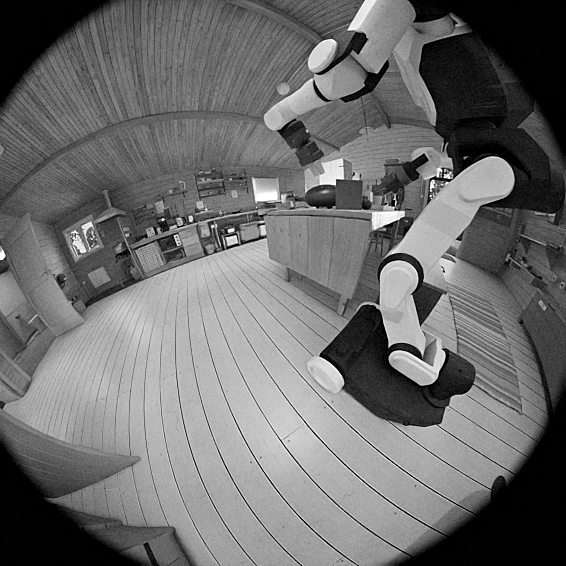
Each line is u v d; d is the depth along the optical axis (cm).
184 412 39.3
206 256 265.1
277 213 94.0
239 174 283.8
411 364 25.0
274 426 36.3
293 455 24.4
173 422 33.4
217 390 51.9
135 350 69.2
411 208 181.0
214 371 61.7
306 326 84.9
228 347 76.5
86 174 64.0
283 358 66.8
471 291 55.7
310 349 69.2
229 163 250.3
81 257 127.3
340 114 129.6
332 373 40.4
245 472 18.5
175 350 74.1
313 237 69.9
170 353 71.1
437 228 16.5
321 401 43.1
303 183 401.0
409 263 24.1
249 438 31.8
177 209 239.6
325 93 11.8
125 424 22.4
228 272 177.8
